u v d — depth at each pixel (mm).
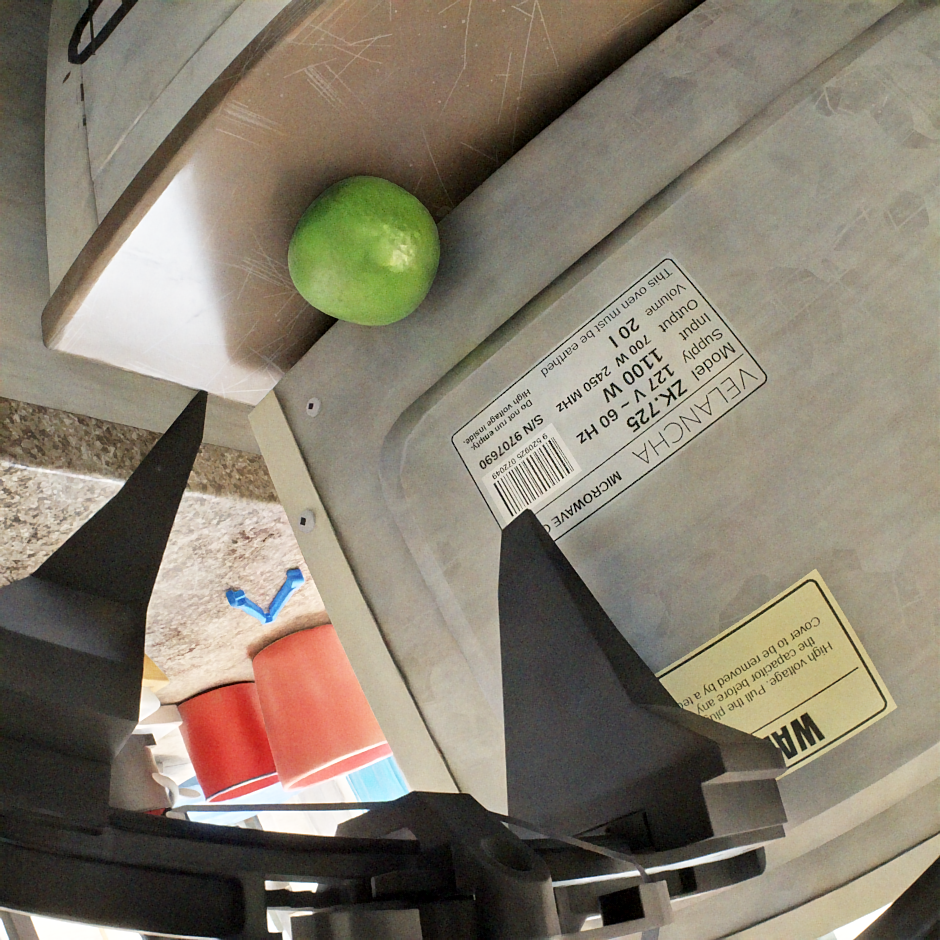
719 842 107
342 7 154
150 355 229
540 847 107
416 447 211
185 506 266
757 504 156
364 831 98
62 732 60
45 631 59
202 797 1139
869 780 130
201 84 182
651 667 164
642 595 168
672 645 162
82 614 69
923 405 136
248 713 481
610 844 117
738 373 162
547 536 162
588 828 128
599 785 129
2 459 189
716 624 157
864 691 135
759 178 164
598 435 180
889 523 138
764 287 161
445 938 79
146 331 219
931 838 121
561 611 149
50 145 252
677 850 106
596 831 126
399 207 190
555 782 139
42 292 262
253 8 177
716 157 172
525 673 153
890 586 136
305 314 254
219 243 205
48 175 243
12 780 58
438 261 206
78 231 208
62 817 62
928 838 122
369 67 175
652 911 79
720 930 145
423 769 200
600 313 184
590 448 181
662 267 176
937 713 124
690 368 169
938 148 136
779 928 136
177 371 244
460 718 197
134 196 181
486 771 190
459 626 196
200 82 183
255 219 204
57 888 62
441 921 81
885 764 128
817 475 149
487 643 189
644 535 170
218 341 242
